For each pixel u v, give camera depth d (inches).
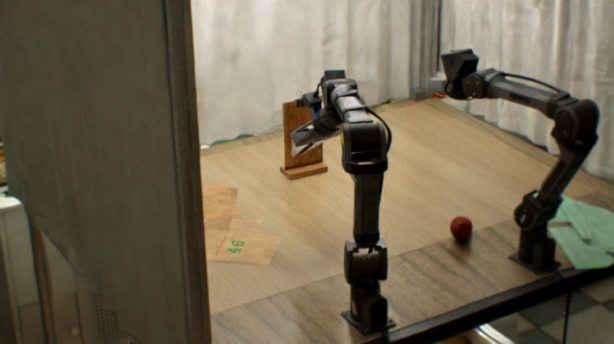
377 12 134.70
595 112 93.94
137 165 81.59
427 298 97.42
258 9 125.97
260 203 115.01
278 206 114.31
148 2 72.67
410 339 92.77
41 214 109.33
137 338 92.05
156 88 74.87
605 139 117.48
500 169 121.61
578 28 117.32
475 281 99.92
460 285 99.33
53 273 135.13
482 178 119.59
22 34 101.85
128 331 92.75
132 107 79.82
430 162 123.61
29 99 104.45
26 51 100.48
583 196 115.23
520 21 125.63
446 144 128.10
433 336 93.96
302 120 119.28
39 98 101.46
